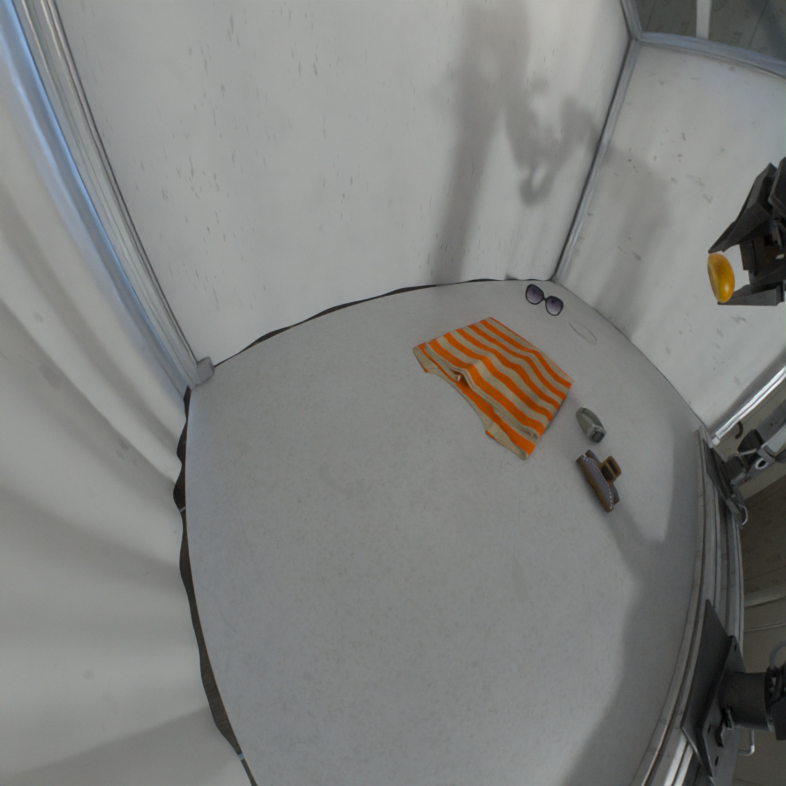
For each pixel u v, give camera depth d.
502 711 0.145
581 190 0.545
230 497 0.226
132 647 0.068
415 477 0.268
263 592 0.183
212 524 0.206
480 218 0.482
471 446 0.298
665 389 0.538
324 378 0.340
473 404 0.336
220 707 0.496
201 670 0.550
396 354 0.383
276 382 0.330
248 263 0.288
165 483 0.200
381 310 0.466
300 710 0.132
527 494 0.268
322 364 0.357
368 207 0.338
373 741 0.127
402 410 0.318
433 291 0.549
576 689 0.149
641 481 0.298
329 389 0.328
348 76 0.143
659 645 0.156
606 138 0.340
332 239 0.356
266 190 0.218
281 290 0.358
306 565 0.205
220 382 0.324
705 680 0.087
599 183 0.483
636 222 0.453
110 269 0.107
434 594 0.204
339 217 0.330
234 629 0.157
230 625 0.158
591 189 0.506
